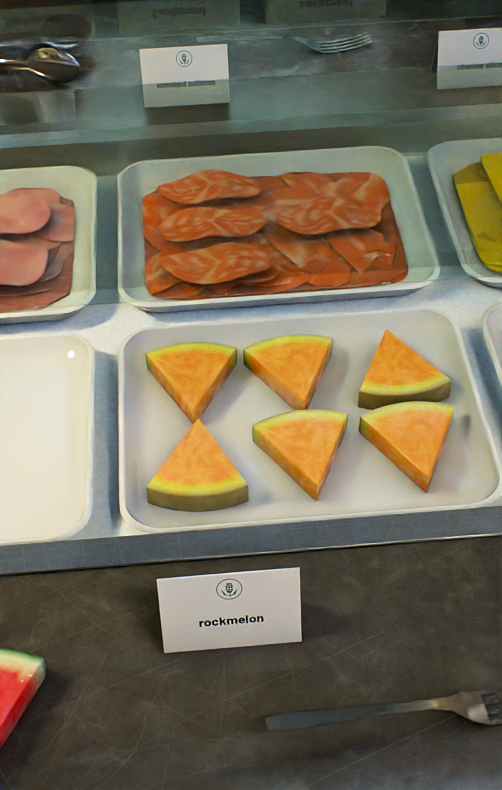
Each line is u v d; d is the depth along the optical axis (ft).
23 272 3.476
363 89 4.068
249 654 2.484
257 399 3.150
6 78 4.163
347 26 4.384
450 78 4.042
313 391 3.136
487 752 2.317
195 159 3.865
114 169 3.930
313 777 2.287
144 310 3.410
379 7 4.483
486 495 2.868
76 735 2.359
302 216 3.644
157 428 3.081
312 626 2.530
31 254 3.534
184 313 3.429
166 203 3.745
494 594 2.580
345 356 3.261
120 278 3.436
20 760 2.323
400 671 2.449
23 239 3.640
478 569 2.628
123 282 3.429
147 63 3.936
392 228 3.655
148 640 2.513
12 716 2.345
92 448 2.968
